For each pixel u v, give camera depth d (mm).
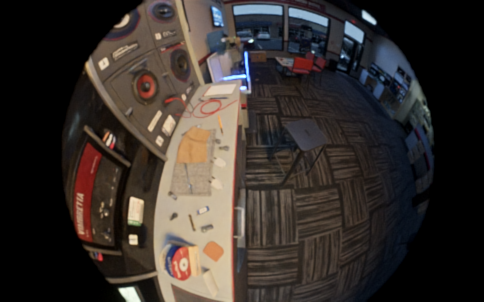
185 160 414
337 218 956
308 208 1082
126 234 159
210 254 264
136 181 271
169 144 502
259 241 970
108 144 142
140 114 283
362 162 1237
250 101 2039
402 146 1178
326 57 2953
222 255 267
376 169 1127
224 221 324
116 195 150
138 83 232
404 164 932
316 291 487
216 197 364
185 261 209
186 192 374
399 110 1248
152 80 299
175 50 364
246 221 1088
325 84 2443
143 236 231
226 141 474
